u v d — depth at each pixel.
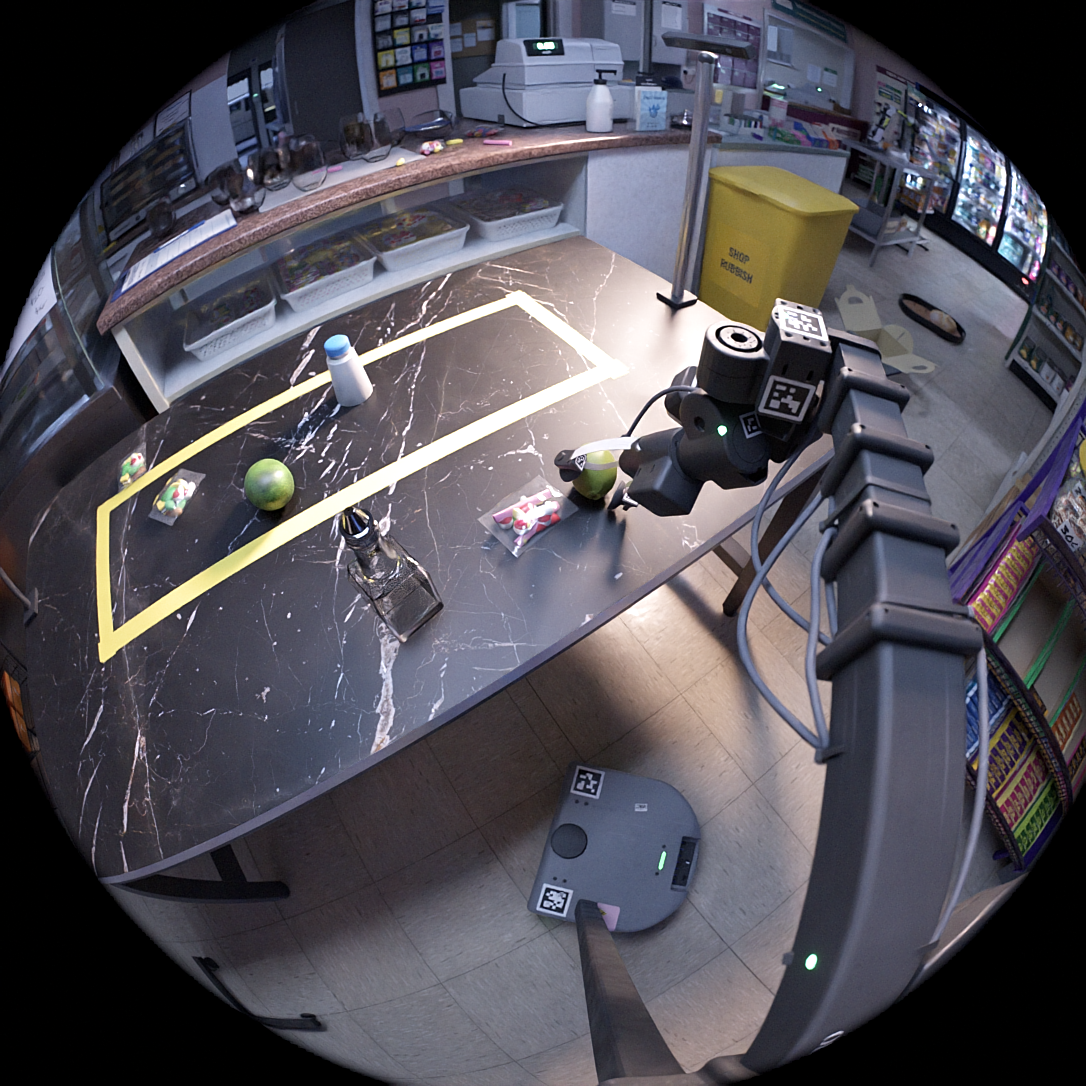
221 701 0.466
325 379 0.781
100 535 0.598
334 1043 0.588
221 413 0.748
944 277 2.869
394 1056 0.604
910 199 2.710
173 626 0.516
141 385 0.784
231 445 0.699
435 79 2.142
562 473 0.574
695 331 0.845
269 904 0.848
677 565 0.585
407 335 0.845
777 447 0.332
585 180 1.090
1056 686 0.699
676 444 0.381
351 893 0.900
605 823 0.890
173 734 0.436
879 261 2.825
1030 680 0.701
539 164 1.197
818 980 0.097
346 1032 0.635
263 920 0.816
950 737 0.133
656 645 1.279
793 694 1.185
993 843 0.828
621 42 2.228
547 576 0.563
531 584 0.558
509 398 0.736
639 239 1.324
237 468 0.669
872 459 0.213
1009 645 0.793
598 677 1.232
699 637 1.288
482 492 0.633
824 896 0.127
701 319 0.870
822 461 0.693
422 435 0.694
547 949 0.846
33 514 0.678
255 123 4.322
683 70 2.789
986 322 2.507
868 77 3.150
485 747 1.129
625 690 1.211
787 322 0.261
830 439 0.691
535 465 0.658
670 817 0.892
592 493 0.588
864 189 4.246
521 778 1.087
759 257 1.382
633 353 0.801
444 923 0.876
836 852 0.134
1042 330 1.952
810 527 1.488
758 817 1.010
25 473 0.602
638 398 0.734
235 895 0.666
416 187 0.876
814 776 1.056
